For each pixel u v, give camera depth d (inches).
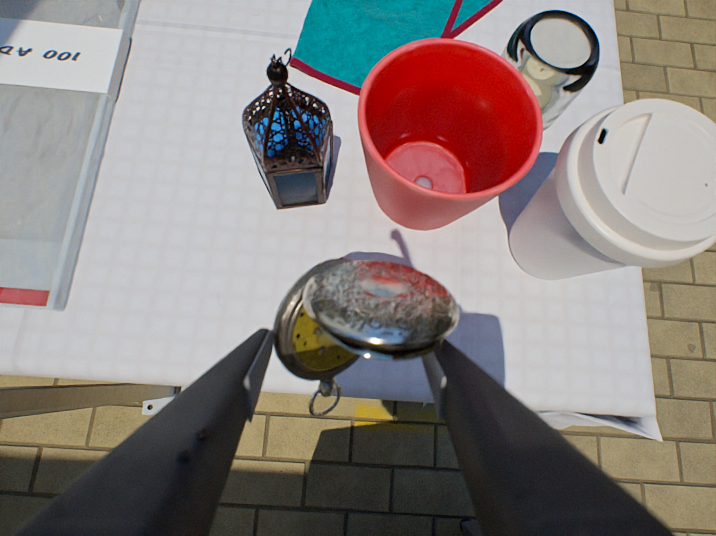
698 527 38.78
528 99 9.89
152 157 12.94
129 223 12.39
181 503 3.05
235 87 13.70
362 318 5.15
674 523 38.74
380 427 39.31
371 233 12.75
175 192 12.71
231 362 5.12
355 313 5.22
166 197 12.65
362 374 11.70
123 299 11.83
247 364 5.14
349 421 39.27
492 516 3.30
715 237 8.30
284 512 37.09
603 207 8.05
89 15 13.54
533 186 13.45
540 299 12.52
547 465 3.31
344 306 5.32
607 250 8.43
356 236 12.69
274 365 11.61
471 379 4.73
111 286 11.91
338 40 14.16
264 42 14.20
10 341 11.37
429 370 5.61
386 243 12.69
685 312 43.85
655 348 42.71
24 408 19.54
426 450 39.06
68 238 11.71
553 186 9.40
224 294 12.02
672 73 51.37
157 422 3.85
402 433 39.30
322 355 6.98
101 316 11.68
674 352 42.73
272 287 12.15
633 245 8.16
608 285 12.77
